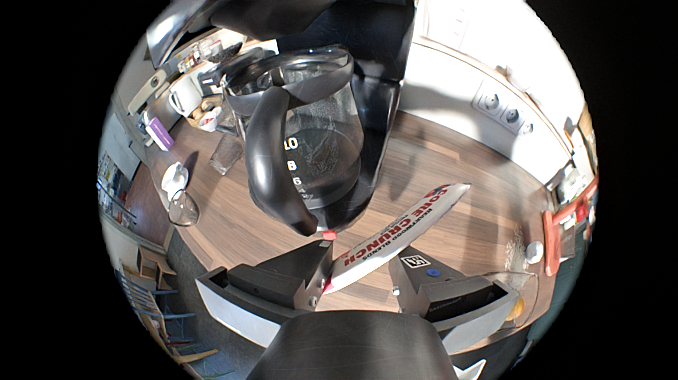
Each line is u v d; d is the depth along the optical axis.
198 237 0.175
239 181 0.235
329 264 0.111
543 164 0.197
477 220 0.199
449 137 0.297
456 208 0.212
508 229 0.182
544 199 0.205
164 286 0.458
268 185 0.051
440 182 0.237
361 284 0.162
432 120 0.321
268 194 0.052
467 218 0.202
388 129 0.222
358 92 0.185
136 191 1.073
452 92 0.243
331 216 0.168
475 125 0.272
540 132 0.156
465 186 0.104
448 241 0.186
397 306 0.145
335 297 0.153
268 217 0.204
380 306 0.146
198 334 0.386
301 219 0.078
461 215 0.205
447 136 0.298
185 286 0.650
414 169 0.249
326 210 0.171
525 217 0.188
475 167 0.256
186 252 0.840
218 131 0.301
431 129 0.307
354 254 0.114
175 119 0.362
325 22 0.111
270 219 0.203
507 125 0.213
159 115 0.262
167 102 0.281
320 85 0.076
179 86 0.254
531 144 0.198
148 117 0.203
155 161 0.275
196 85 0.430
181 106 0.310
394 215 0.209
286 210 0.063
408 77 0.260
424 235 0.193
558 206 0.180
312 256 0.092
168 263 0.704
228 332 0.541
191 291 0.647
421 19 0.208
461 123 0.289
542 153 0.183
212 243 0.174
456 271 0.065
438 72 0.223
